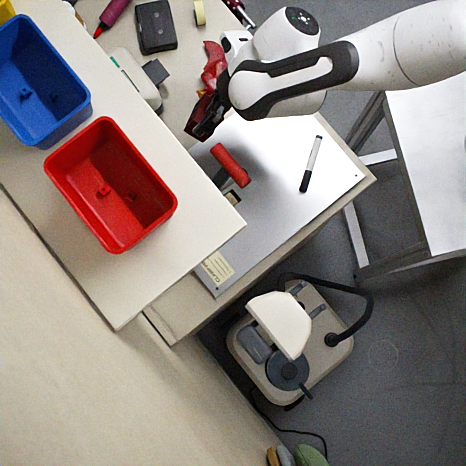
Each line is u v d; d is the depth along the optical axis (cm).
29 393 45.7
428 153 147.4
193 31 156.3
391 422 229.3
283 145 150.2
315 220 149.2
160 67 149.7
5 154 95.0
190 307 147.0
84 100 95.3
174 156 94.5
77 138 88.0
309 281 226.2
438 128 148.2
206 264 146.6
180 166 94.2
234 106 108.4
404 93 149.6
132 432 62.9
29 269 73.8
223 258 146.8
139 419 69.2
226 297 147.1
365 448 228.2
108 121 88.5
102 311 91.5
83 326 77.7
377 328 234.0
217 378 192.0
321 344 210.5
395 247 238.0
